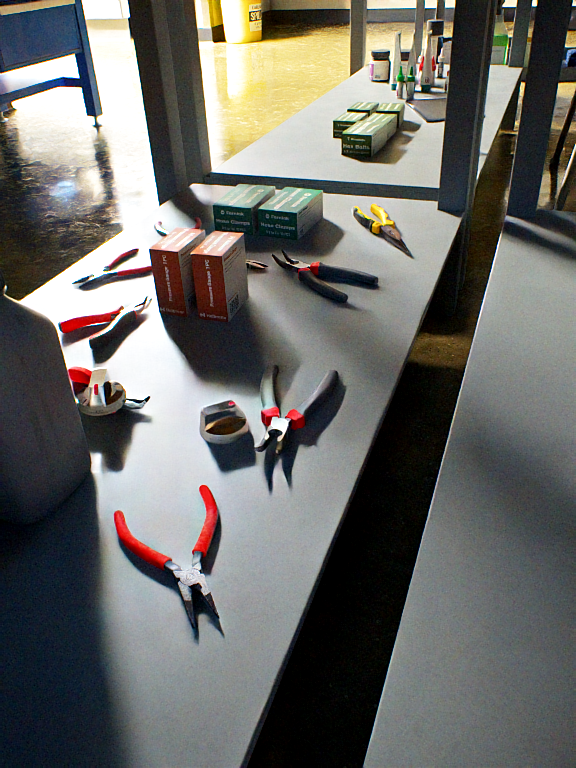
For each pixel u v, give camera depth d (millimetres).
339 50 4307
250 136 2560
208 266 850
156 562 541
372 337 841
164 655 479
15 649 489
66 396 589
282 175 1422
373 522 866
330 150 1569
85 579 540
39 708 450
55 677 469
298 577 532
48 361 558
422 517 870
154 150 1342
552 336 825
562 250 1038
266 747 632
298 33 5123
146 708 447
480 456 644
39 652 486
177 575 527
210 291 870
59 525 591
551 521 571
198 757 419
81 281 1006
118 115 2966
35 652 486
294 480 627
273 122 2735
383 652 710
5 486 562
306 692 676
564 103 2798
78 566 551
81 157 2408
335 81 3425
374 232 1125
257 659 474
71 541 575
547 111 1065
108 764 418
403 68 2189
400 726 430
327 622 744
